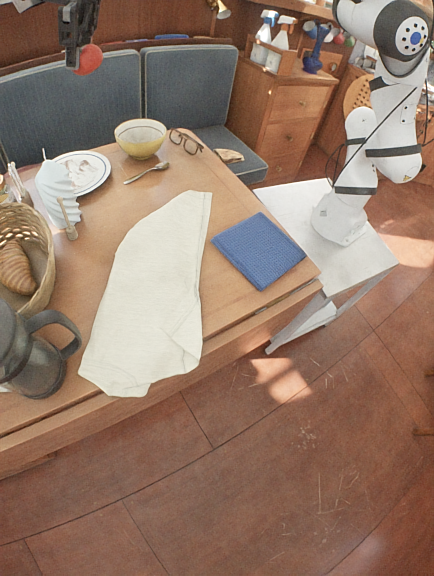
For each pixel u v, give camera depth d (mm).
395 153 515
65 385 387
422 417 1102
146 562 701
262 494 890
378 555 744
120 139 612
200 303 487
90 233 546
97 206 587
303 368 1190
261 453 978
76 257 511
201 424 1017
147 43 886
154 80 973
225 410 1057
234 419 1042
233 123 1448
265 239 583
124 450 922
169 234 548
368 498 890
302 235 828
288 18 850
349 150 646
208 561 729
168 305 471
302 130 1448
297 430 1040
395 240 1749
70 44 280
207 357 499
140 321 456
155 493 852
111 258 521
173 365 442
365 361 1240
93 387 394
